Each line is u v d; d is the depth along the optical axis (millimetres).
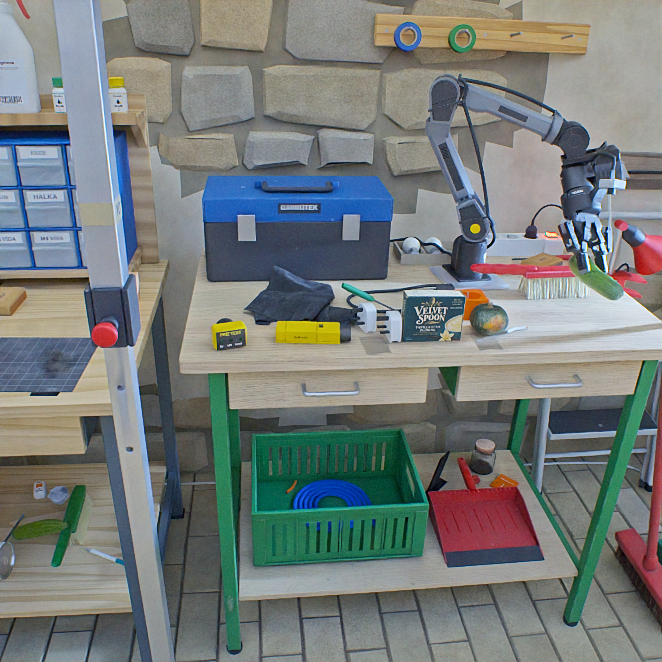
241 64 1533
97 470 1762
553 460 2172
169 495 1710
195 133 1593
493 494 1709
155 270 1510
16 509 1613
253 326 1219
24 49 1239
